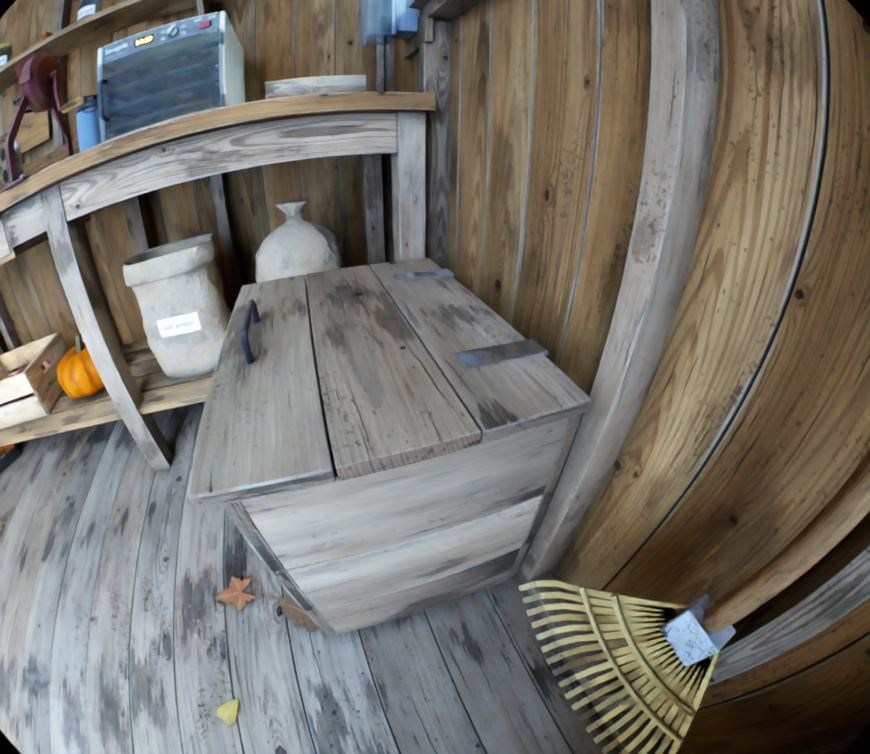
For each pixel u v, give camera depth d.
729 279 0.247
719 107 0.192
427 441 0.306
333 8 0.758
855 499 0.084
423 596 0.531
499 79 0.479
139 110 0.537
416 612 0.573
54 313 0.908
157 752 0.266
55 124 0.534
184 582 0.600
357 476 0.293
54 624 0.389
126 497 0.760
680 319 0.314
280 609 0.592
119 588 0.539
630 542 0.428
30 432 0.623
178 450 0.936
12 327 0.806
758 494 0.239
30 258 0.750
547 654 0.525
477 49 0.502
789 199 0.167
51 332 0.933
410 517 0.373
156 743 0.282
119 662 0.395
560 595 0.402
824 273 0.155
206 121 0.463
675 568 0.345
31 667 0.262
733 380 0.263
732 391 0.265
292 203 0.809
